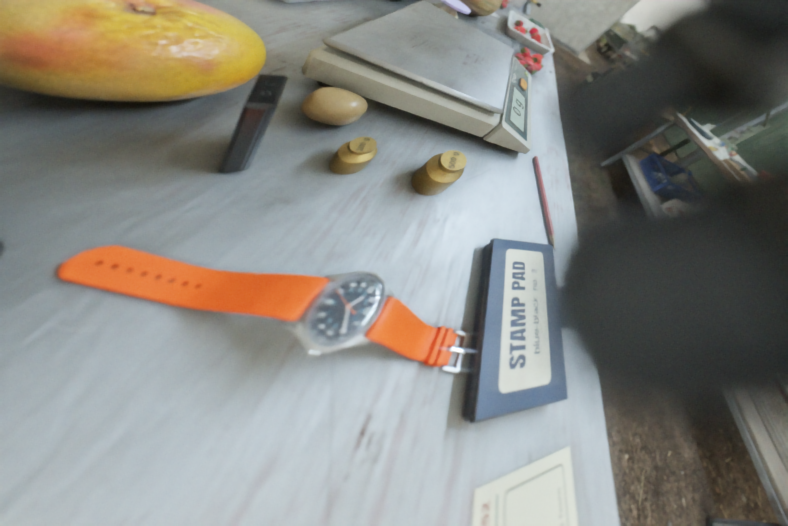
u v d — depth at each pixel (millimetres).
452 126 318
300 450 118
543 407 179
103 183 143
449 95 307
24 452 90
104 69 141
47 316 108
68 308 112
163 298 126
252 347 131
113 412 102
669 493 744
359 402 137
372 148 219
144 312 121
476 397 153
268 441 115
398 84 274
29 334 104
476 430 153
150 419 105
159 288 127
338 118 231
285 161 202
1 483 85
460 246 230
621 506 667
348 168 214
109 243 130
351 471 121
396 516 119
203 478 102
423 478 131
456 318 189
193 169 168
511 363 174
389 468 127
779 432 818
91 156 148
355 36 264
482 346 172
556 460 162
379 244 196
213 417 112
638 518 669
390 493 123
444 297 194
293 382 130
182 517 96
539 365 182
